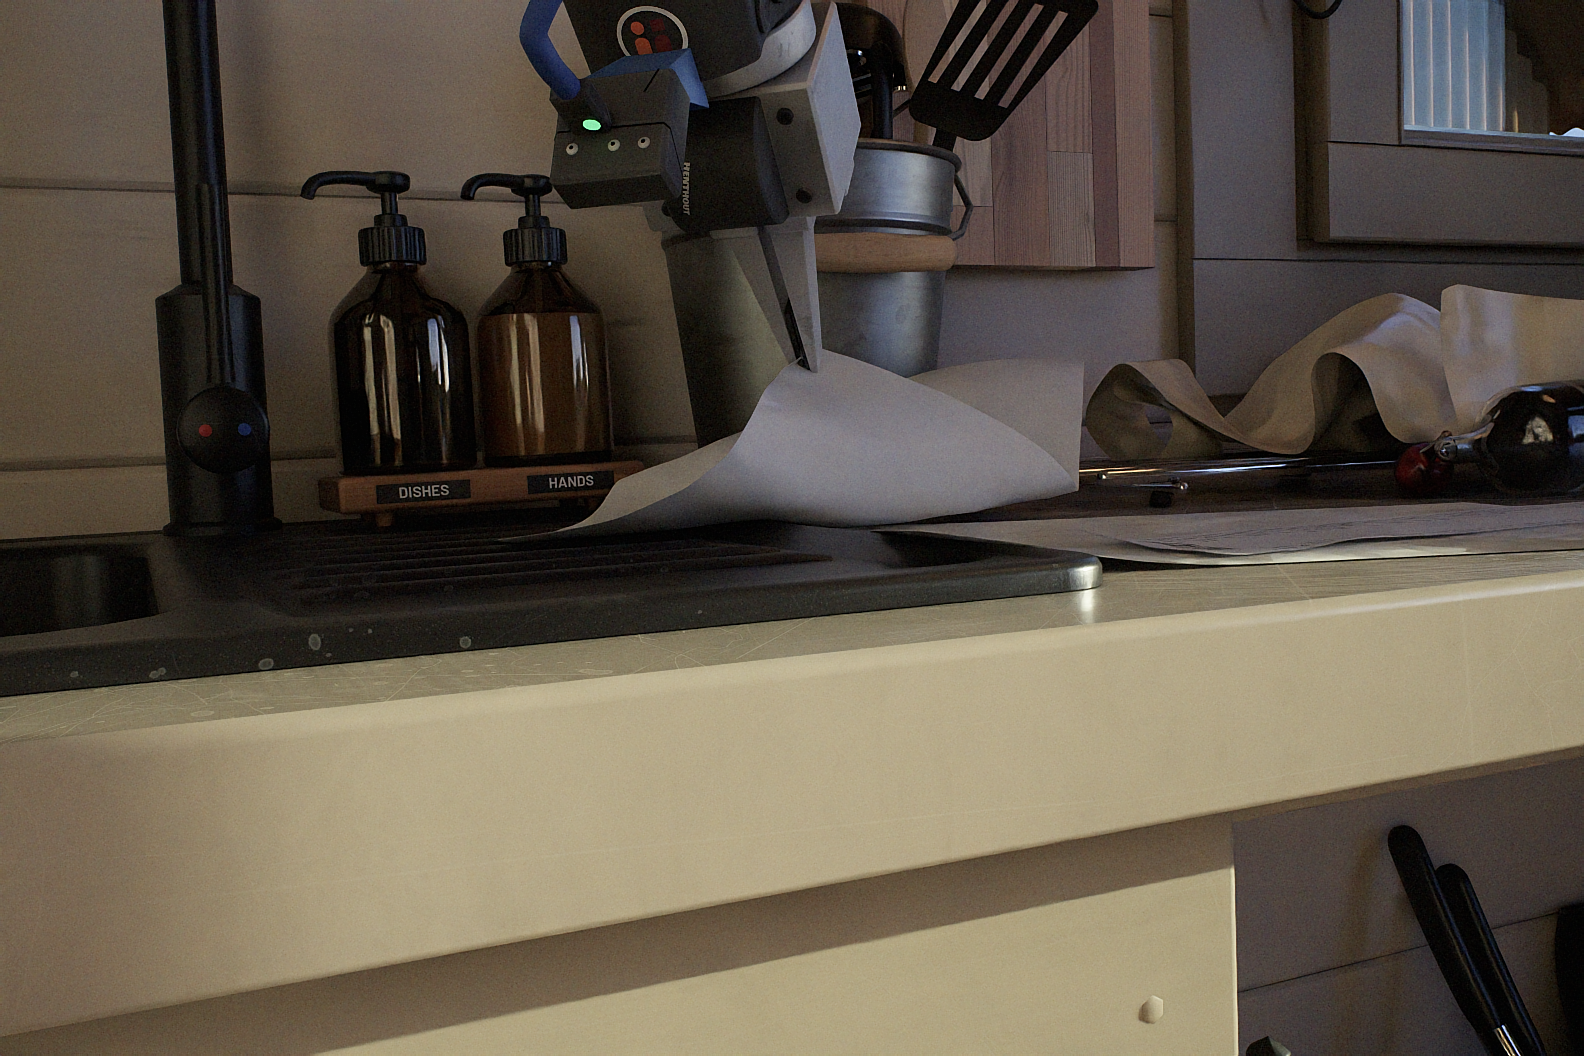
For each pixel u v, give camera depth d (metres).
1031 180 0.944
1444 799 1.161
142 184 0.754
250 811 0.237
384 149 0.802
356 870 0.244
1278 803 0.500
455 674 0.275
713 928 0.304
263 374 0.702
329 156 0.790
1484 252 1.139
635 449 0.870
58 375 0.740
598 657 0.289
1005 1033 0.336
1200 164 1.012
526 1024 0.288
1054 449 0.671
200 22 0.681
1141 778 0.311
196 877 0.234
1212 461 0.761
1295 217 1.050
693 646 0.299
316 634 0.293
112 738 0.230
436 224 0.815
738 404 0.749
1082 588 0.371
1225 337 1.027
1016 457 0.624
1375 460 0.750
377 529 0.690
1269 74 1.034
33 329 0.735
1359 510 0.617
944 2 0.912
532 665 0.282
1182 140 1.015
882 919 0.321
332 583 0.443
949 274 0.954
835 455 0.567
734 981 0.307
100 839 0.228
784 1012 0.312
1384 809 1.134
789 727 0.276
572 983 0.292
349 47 0.792
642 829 0.265
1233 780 0.322
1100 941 0.346
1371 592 0.343
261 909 0.238
